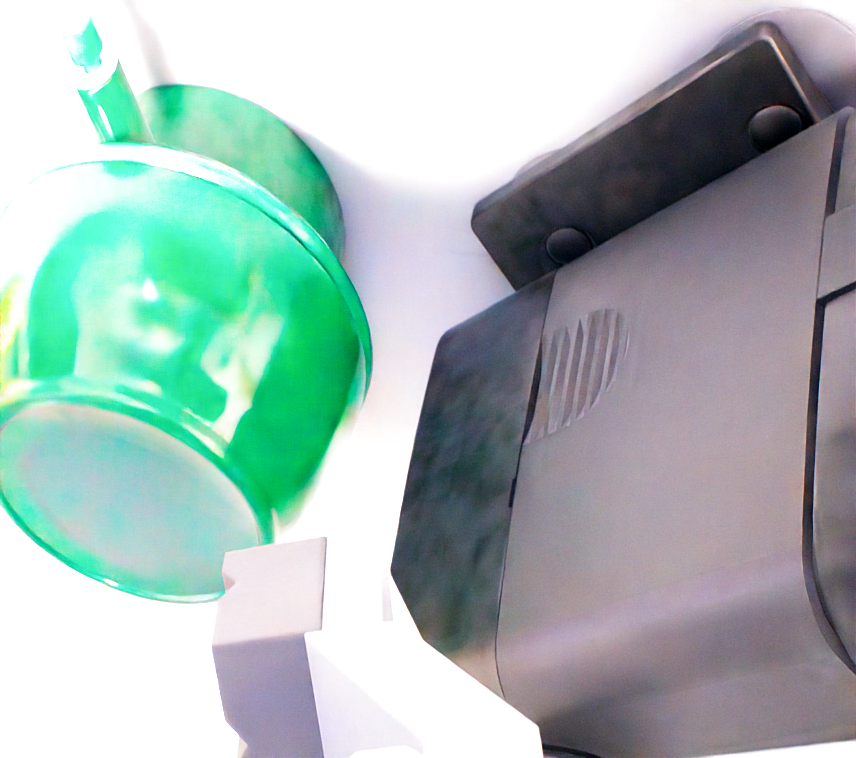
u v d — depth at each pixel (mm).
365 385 209
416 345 236
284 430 189
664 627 158
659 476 165
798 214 166
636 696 165
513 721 96
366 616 113
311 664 113
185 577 211
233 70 202
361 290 229
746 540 152
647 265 184
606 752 177
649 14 178
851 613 145
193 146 199
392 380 244
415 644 108
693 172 186
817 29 173
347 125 204
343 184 212
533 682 172
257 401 185
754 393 159
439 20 186
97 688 374
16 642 365
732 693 159
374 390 247
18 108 218
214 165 187
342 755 114
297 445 191
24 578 337
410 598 193
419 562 194
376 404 250
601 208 195
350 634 111
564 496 177
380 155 206
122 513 202
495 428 193
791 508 149
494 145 200
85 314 182
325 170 211
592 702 169
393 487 268
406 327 233
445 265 220
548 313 196
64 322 183
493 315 206
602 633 164
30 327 186
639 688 163
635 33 181
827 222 162
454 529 191
